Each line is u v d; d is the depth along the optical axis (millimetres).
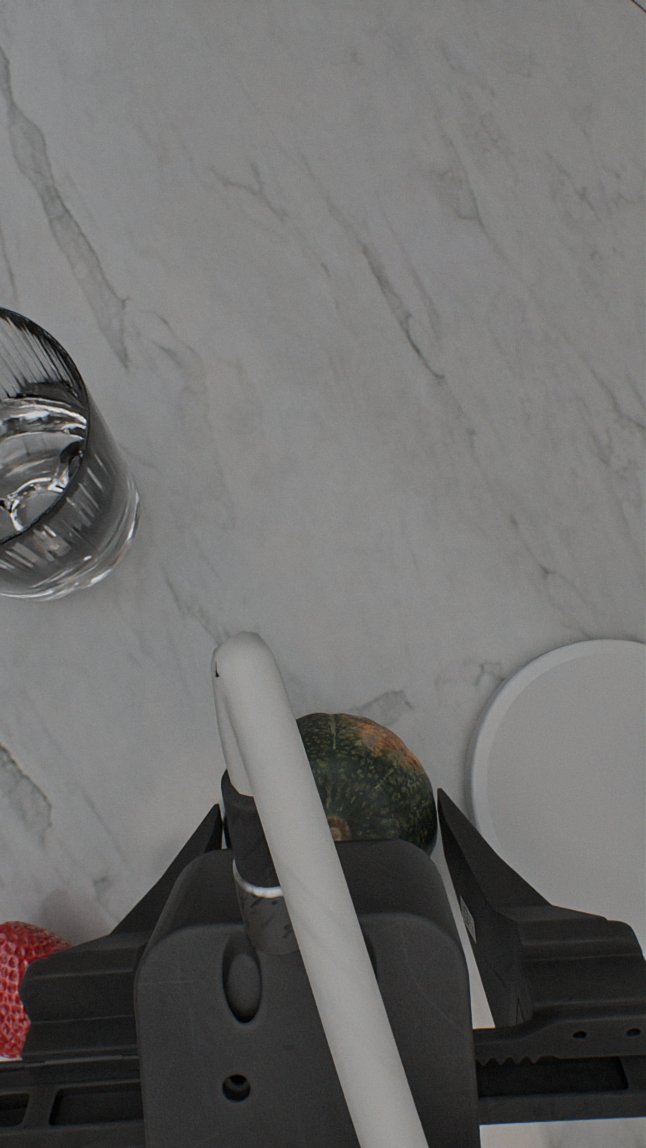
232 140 344
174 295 326
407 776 248
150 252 330
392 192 343
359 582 304
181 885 119
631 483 320
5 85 343
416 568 307
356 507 311
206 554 303
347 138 348
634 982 173
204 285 328
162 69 350
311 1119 105
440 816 252
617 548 313
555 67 362
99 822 280
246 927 103
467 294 334
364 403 321
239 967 106
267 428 316
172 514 306
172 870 226
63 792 282
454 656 300
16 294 322
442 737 293
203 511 307
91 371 317
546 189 348
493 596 306
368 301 331
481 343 330
